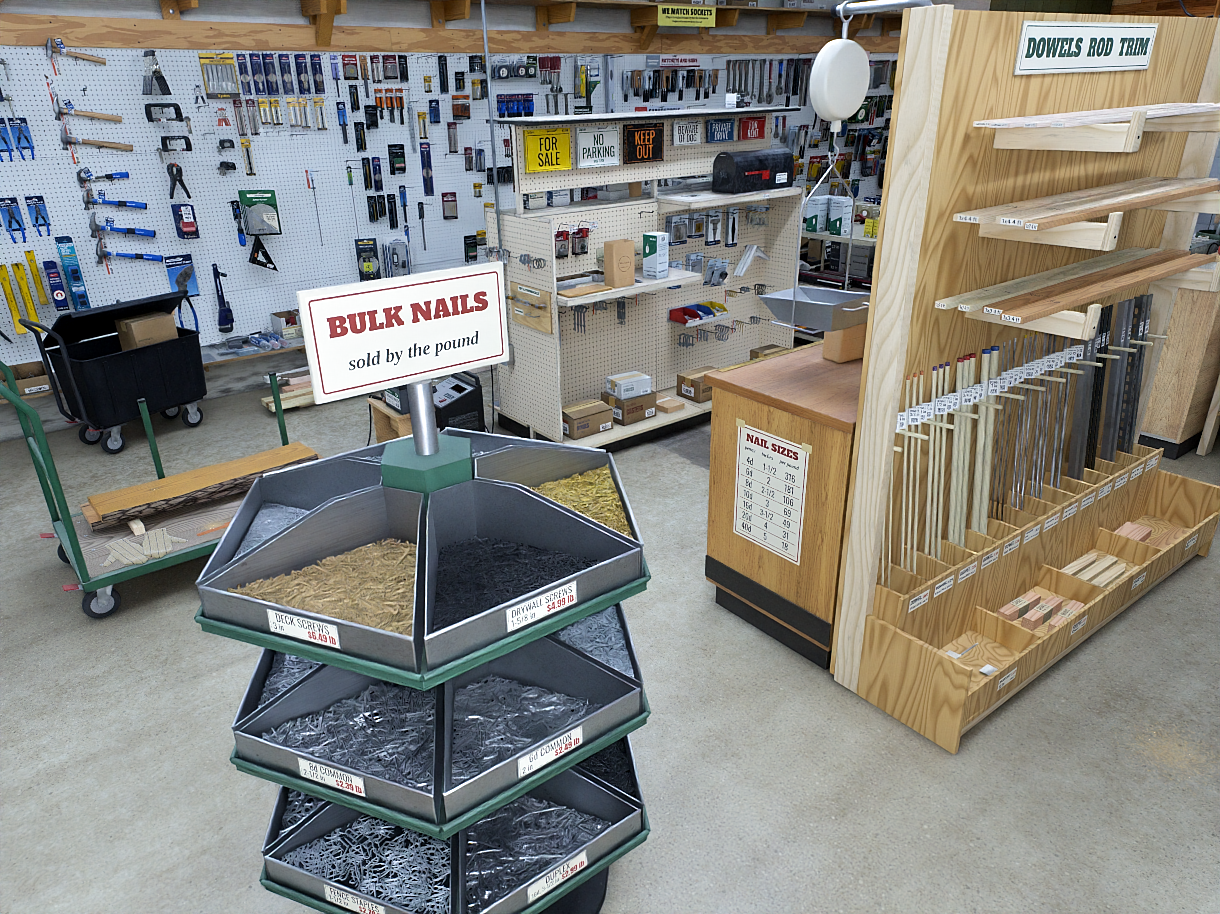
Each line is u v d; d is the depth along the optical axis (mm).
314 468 1792
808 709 2654
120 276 5243
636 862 2148
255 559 1509
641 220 4616
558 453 1864
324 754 1581
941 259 2403
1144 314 3297
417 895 1648
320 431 4927
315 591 1495
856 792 2344
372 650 1354
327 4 5282
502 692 1770
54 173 4891
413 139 6064
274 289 5820
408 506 1617
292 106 5462
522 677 1794
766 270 5309
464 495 1642
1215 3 10492
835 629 2713
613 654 1829
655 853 2172
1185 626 3022
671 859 2154
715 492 3014
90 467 4517
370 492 1610
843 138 8880
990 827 2231
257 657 2963
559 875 1702
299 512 1831
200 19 5132
